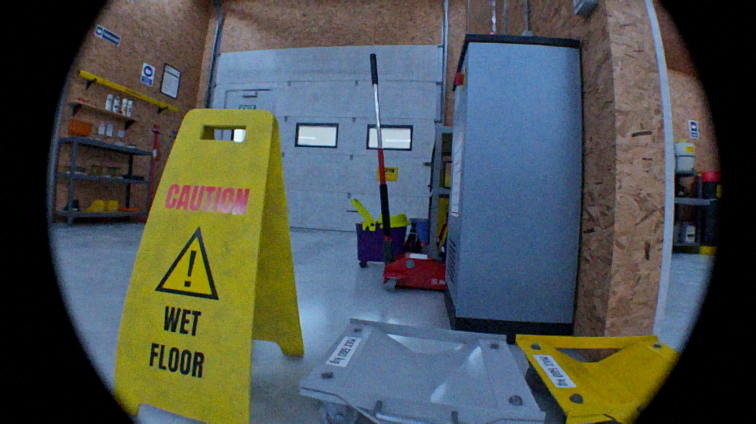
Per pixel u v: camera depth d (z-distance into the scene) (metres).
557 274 0.890
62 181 2.563
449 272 1.179
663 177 0.712
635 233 0.718
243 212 0.538
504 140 0.928
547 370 0.548
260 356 0.746
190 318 0.481
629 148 0.728
